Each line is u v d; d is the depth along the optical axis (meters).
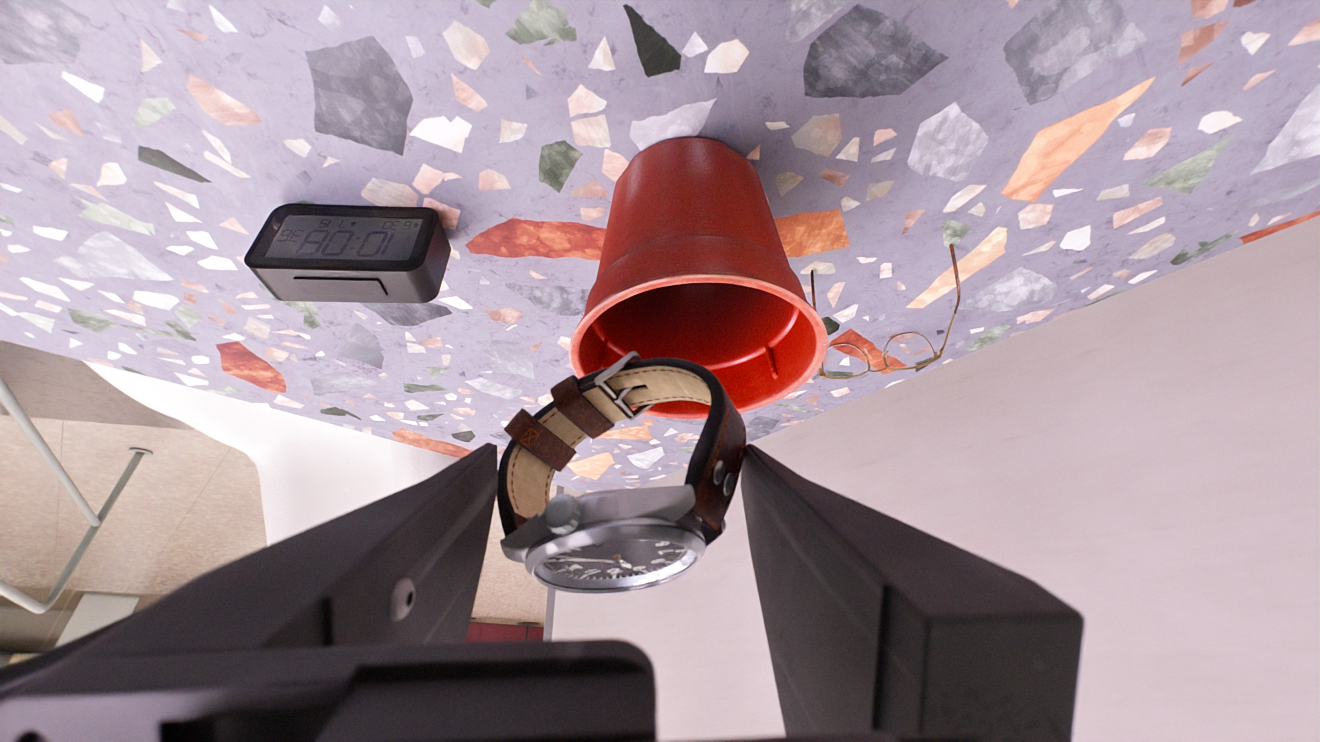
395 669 0.051
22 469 2.855
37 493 3.160
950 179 0.417
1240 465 0.504
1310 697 0.430
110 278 0.483
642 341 0.416
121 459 2.790
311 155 0.381
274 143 0.372
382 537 0.077
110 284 0.489
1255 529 0.483
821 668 0.087
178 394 1.063
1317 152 0.408
